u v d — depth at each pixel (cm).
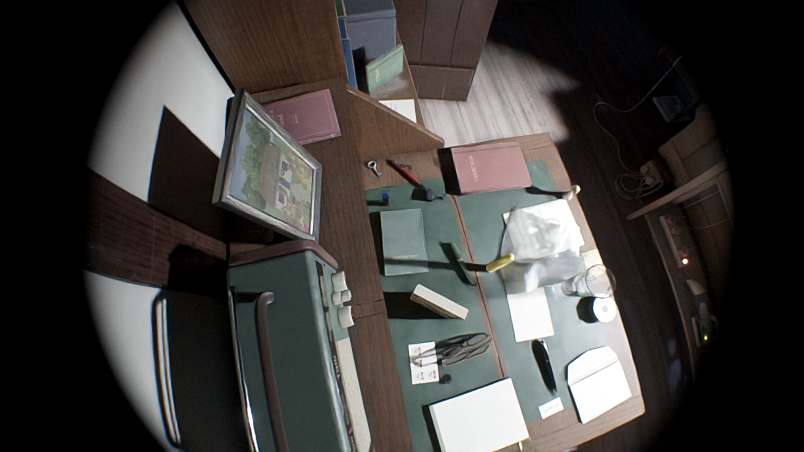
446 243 78.7
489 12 128.0
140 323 26.0
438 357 69.7
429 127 182.2
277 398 23.8
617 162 180.6
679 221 151.4
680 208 172.4
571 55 210.6
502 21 218.8
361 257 46.9
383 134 76.2
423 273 75.9
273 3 43.6
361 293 45.1
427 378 67.9
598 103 195.2
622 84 204.3
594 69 207.3
